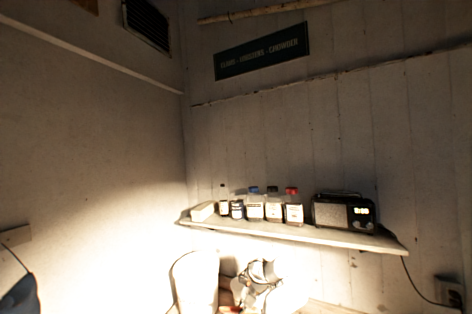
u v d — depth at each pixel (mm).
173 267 1181
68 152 705
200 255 1199
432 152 765
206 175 1282
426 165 775
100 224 794
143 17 1011
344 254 923
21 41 607
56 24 660
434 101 757
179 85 1291
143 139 1032
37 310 531
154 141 1106
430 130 765
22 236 567
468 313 736
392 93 816
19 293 521
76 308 695
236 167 1176
